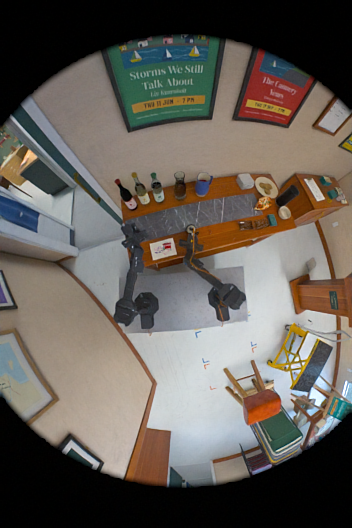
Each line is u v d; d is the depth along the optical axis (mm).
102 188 785
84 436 311
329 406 616
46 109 190
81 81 166
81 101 244
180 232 905
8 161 1263
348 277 783
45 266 1313
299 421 1058
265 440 672
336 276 1572
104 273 1722
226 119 494
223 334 1595
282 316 1615
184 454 1159
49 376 460
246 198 948
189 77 264
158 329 953
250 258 1748
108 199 902
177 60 187
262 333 1585
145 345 1575
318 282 1311
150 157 674
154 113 410
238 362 1526
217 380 1486
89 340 1015
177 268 1731
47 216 1264
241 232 905
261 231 907
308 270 1715
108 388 791
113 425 539
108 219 1847
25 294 715
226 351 1557
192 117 458
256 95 333
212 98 363
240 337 1584
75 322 1025
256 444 1146
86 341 975
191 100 374
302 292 1515
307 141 590
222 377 1492
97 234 1811
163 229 906
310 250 1767
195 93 341
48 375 459
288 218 928
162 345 1577
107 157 575
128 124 423
